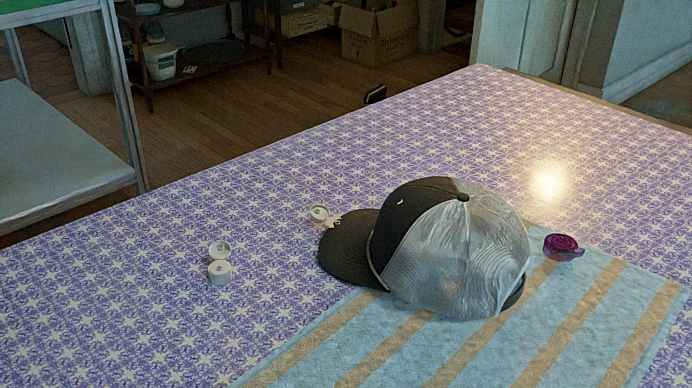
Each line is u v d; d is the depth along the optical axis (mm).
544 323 719
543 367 665
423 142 1090
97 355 679
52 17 1823
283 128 3012
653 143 1094
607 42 2997
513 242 707
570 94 1265
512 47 2696
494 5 2432
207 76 3537
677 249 843
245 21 3710
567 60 3169
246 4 3660
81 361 672
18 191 2103
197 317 728
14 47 2821
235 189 958
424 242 698
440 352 681
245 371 662
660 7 3189
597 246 847
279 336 705
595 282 779
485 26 2441
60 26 3627
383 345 689
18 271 794
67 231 865
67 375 656
